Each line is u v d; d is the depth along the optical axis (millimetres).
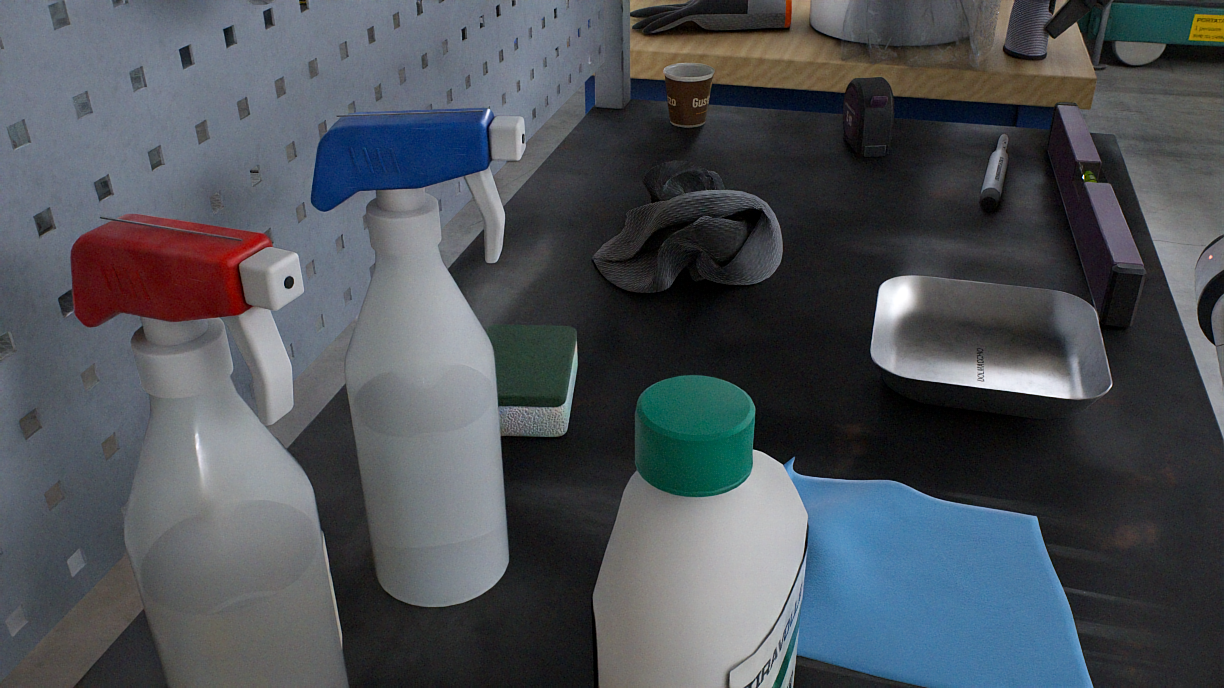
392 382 513
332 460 697
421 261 506
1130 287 809
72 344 479
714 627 298
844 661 544
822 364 790
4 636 462
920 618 570
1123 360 789
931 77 1358
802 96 1452
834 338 822
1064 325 791
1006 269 917
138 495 417
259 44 588
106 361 502
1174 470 677
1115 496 655
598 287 899
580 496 662
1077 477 672
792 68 1399
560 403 702
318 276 680
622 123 1248
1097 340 742
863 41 1429
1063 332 789
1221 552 611
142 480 415
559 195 1068
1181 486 663
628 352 808
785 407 742
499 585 596
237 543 415
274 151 615
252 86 587
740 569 300
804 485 664
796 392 758
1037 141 1180
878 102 1118
